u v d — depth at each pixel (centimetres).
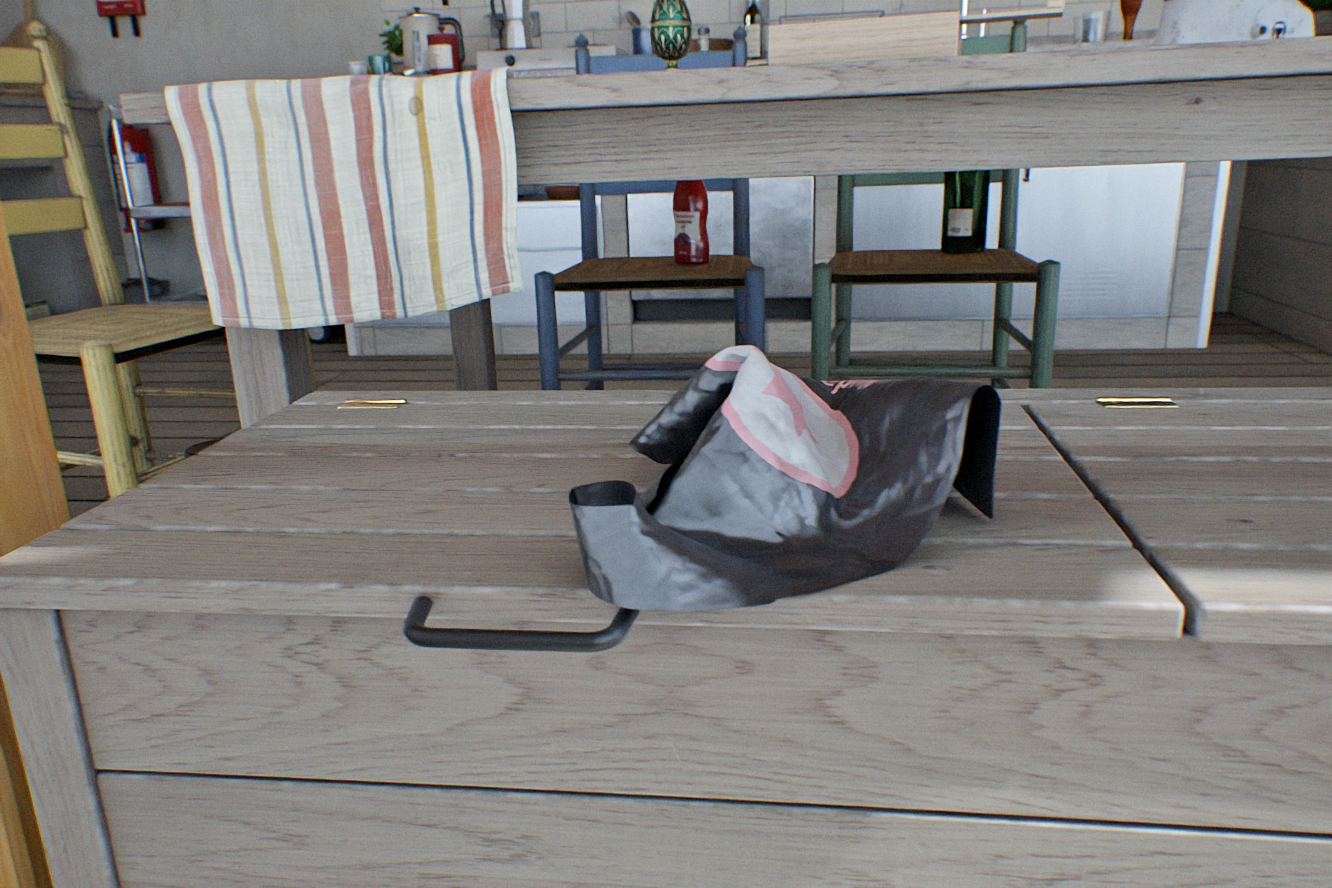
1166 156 100.4
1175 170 303.0
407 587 58.5
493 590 57.8
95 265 175.3
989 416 62.7
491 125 101.8
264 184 106.1
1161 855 58.8
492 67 332.9
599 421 90.8
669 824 62.6
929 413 63.1
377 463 81.1
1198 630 53.0
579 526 55.1
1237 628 52.6
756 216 323.9
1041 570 57.3
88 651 64.5
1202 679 55.3
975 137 102.1
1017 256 196.9
